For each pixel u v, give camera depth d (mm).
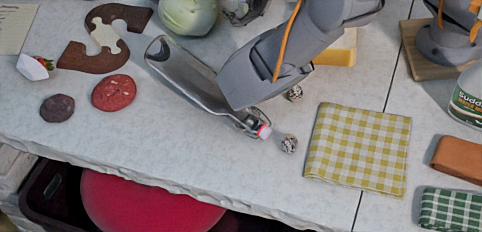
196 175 902
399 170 876
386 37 1051
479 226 803
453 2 901
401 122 929
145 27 1108
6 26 1134
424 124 931
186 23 1037
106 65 1039
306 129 941
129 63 1055
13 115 999
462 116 909
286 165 903
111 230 1226
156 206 1202
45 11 1155
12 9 1163
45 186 1323
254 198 872
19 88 1036
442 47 978
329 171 882
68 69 1054
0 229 1746
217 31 1089
